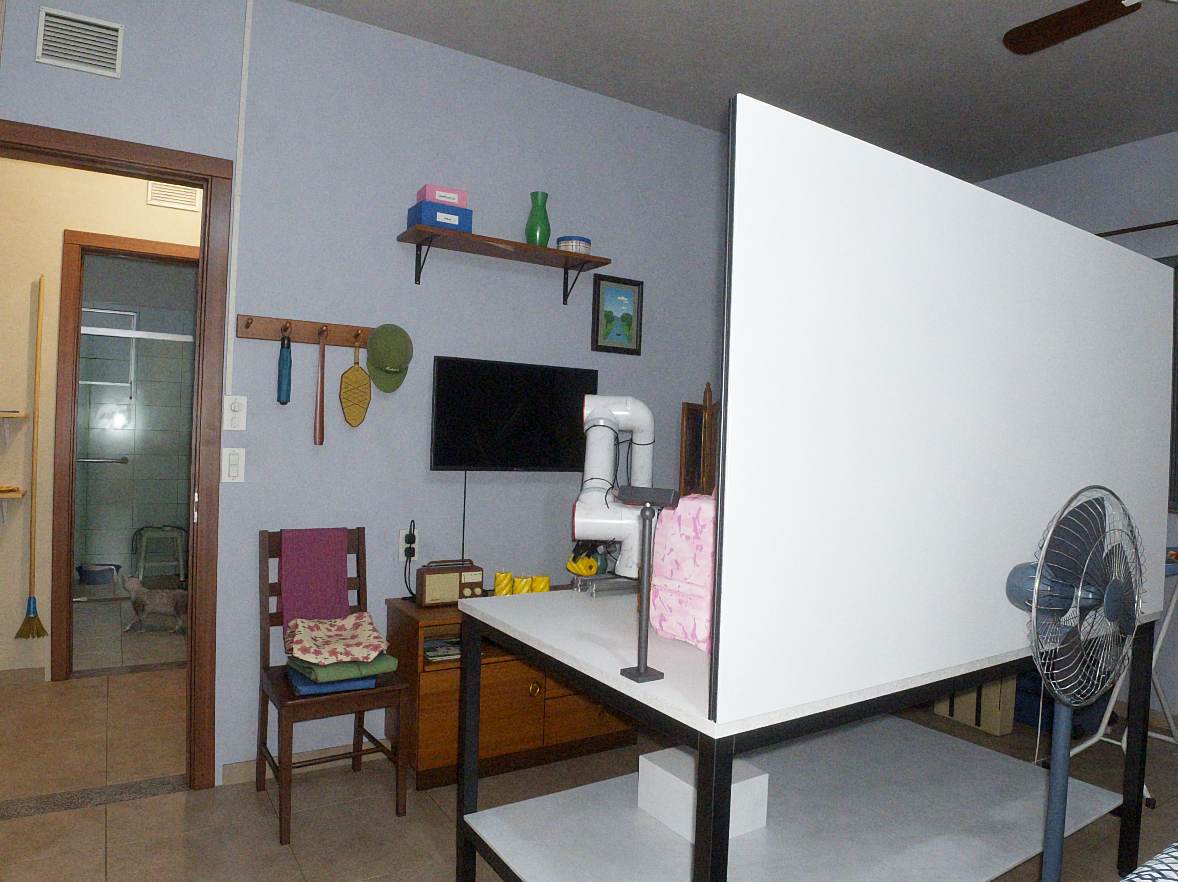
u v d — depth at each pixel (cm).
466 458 298.0
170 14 248.7
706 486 364.8
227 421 261.1
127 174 253.3
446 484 305.3
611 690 147.6
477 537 312.8
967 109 337.7
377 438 290.1
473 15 277.3
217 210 257.5
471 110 307.8
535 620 186.8
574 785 275.7
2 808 234.1
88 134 236.3
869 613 140.9
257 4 263.3
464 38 294.2
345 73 280.6
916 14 264.1
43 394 353.3
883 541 142.7
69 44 233.2
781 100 339.1
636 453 260.8
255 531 267.3
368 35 284.7
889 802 217.7
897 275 143.7
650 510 143.5
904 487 145.9
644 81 326.3
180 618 446.7
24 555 350.1
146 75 245.6
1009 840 195.8
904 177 144.6
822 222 132.0
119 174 253.3
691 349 370.7
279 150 268.9
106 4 238.4
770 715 128.1
